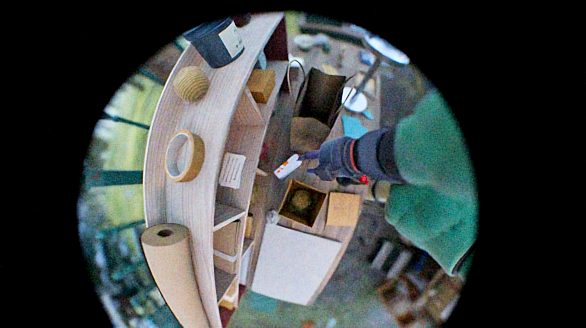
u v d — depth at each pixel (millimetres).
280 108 408
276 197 497
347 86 325
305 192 446
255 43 90
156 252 111
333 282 1500
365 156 133
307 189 466
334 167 187
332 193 436
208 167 155
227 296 404
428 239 128
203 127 142
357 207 430
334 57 279
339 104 201
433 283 459
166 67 359
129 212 2210
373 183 482
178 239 146
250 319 2067
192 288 176
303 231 510
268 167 475
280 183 482
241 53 97
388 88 743
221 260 364
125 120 120
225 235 336
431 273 787
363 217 1245
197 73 83
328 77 175
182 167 163
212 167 154
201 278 216
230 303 416
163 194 178
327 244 487
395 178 105
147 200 142
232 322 2273
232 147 308
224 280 357
